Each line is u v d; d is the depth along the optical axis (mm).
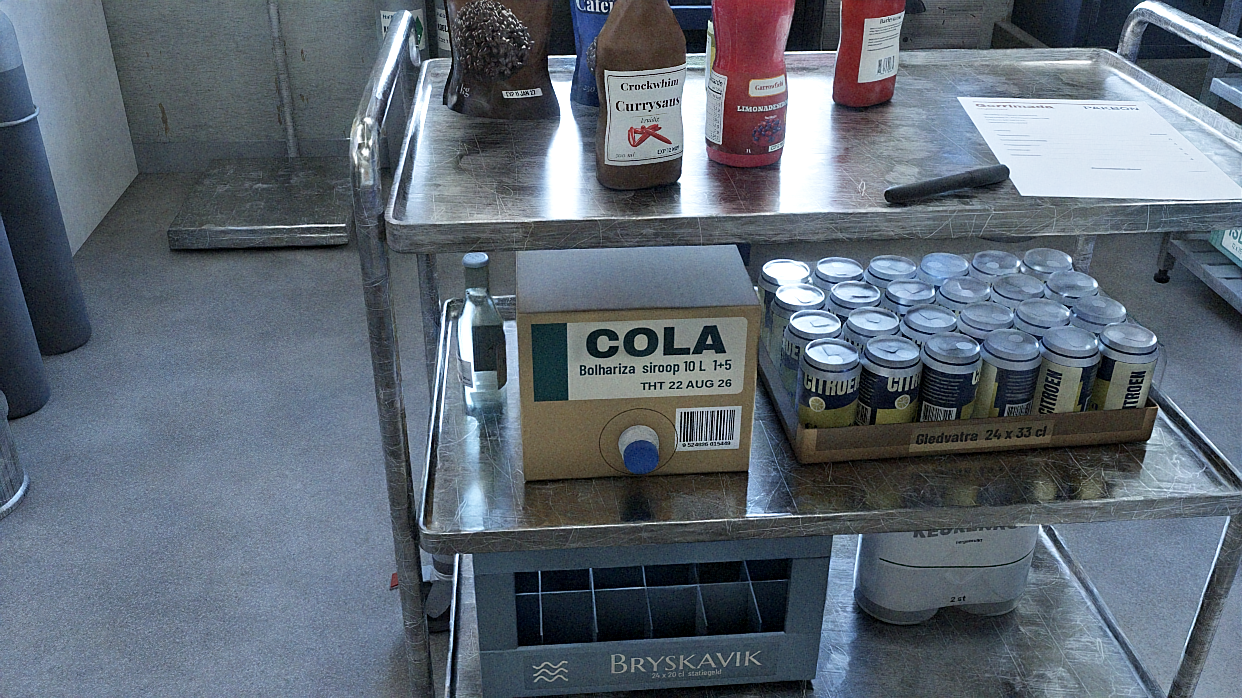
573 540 1111
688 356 1135
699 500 1170
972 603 1466
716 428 1181
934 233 979
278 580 1861
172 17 3234
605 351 1124
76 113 2984
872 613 1478
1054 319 1271
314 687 1660
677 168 1055
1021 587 1476
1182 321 2663
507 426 1286
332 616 1789
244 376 2419
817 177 1080
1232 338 2594
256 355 2497
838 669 1402
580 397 1148
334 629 1764
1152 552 1937
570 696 1361
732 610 1413
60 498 2047
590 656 1324
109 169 3204
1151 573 1891
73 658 1707
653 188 1053
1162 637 1761
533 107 1216
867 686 1379
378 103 987
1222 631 1773
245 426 2253
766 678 1367
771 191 1049
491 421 1295
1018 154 1137
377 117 959
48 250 2388
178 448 2186
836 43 2824
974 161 1121
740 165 1097
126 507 2026
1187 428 1272
